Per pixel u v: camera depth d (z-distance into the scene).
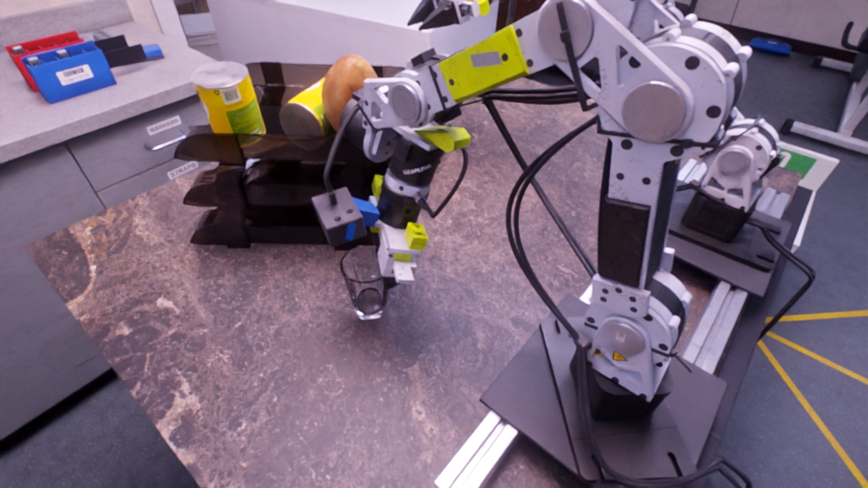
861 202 2.358
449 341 0.655
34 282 1.143
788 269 1.983
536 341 0.604
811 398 1.535
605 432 0.506
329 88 0.591
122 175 1.190
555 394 0.549
